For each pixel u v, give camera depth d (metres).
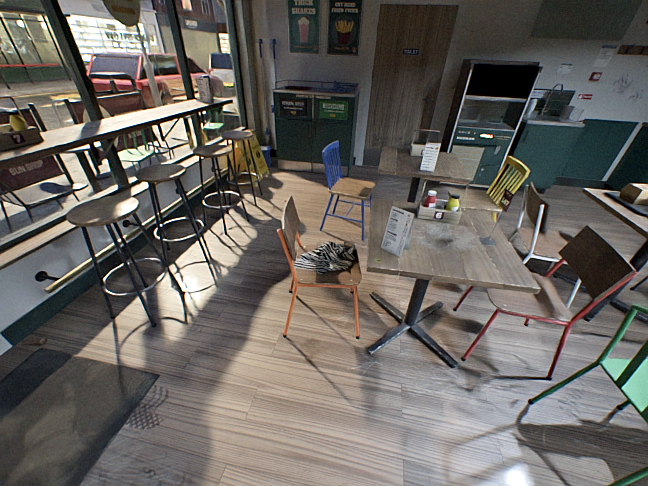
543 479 1.212
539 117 3.543
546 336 1.846
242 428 1.334
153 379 1.509
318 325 1.854
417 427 1.365
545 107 3.570
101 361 1.583
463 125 3.474
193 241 2.606
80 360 1.584
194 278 2.189
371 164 4.527
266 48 3.904
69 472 1.170
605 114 3.577
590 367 1.235
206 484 1.158
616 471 1.245
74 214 1.442
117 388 1.462
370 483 1.180
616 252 1.267
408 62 3.676
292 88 3.744
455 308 1.988
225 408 1.405
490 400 1.486
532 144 3.477
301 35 3.733
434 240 1.378
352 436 1.322
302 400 1.451
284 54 3.902
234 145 3.411
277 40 3.817
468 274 1.170
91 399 1.413
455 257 1.267
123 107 4.006
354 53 3.730
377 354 1.690
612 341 1.123
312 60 3.876
